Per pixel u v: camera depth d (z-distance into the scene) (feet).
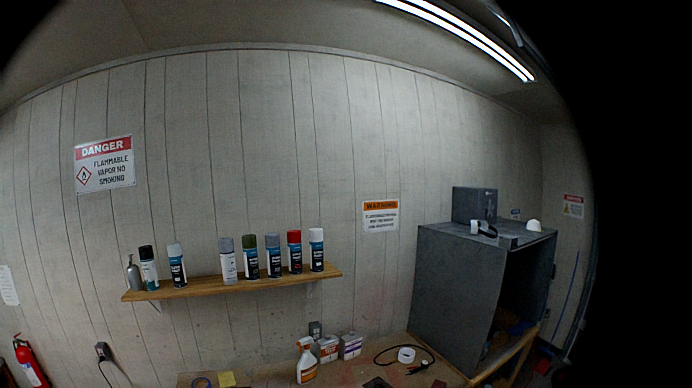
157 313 3.875
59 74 2.513
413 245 4.611
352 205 4.171
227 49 3.222
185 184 3.583
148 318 3.860
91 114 3.015
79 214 3.299
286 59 3.461
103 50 2.458
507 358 3.110
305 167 3.887
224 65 3.307
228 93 3.423
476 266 3.126
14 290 3.144
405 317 4.964
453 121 4.288
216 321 4.107
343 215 4.174
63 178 3.109
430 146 4.274
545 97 2.923
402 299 4.830
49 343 3.509
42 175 2.987
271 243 3.474
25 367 2.934
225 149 3.597
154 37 2.596
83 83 2.841
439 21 1.898
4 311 3.118
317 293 4.370
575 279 4.149
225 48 3.192
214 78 3.327
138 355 3.950
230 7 2.260
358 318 4.678
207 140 3.516
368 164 4.085
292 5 2.310
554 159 4.811
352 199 4.150
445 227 4.165
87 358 3.748
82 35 1.864
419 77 3.944
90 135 3.089
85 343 3.690
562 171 4.529
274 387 3.800
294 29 2.928
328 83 3.671
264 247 4.015
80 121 2.990
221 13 2.368
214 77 3.323
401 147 4.149
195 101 3.352
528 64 2.083
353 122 3.886
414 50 3.212
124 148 3.264
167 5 1.948
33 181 2.954
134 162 3.350
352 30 2.880
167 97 3.247
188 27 2.561
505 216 5.227
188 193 3.618
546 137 4.932
